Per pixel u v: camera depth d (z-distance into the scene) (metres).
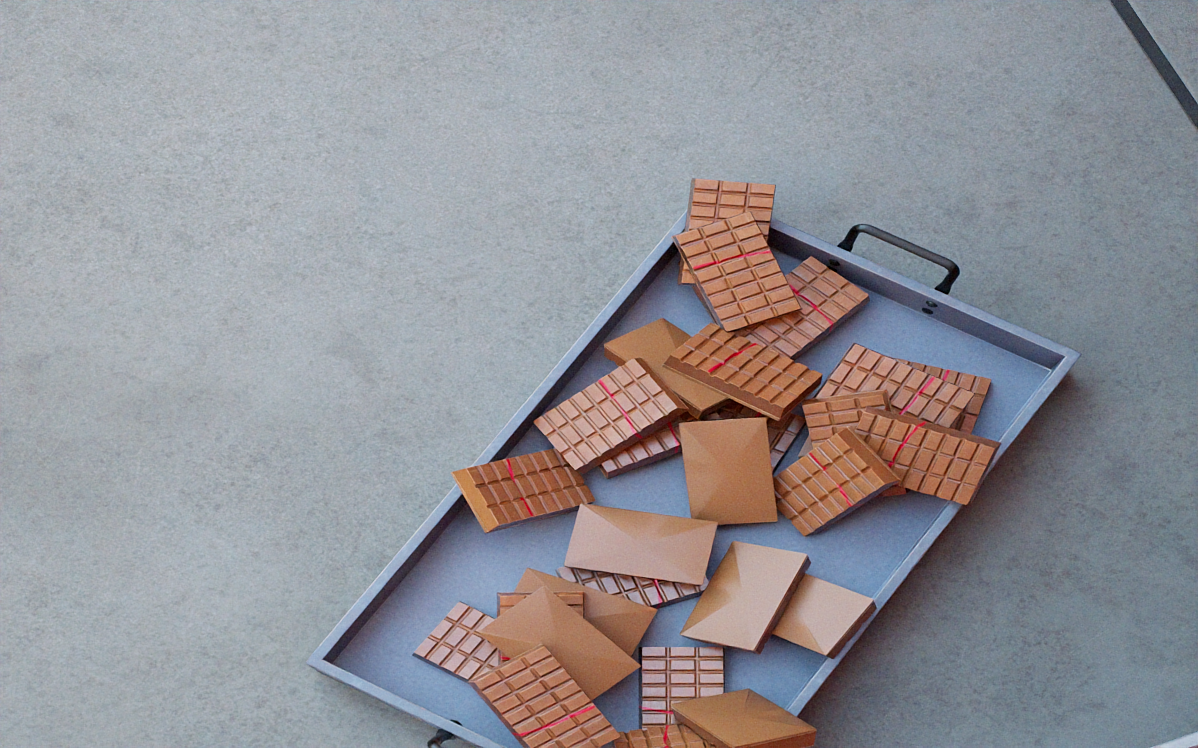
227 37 1.630
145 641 1.524
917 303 1.558
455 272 1.589
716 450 1.502
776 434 1.537
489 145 1.612
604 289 1.587
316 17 1.635
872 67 1.629
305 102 1.619
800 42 1.633
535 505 1.491
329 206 1.600
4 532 1.541
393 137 1.613
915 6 1.641
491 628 1.454
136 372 1.570
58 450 1.556
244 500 1.548
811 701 1.518
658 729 1.473
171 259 1.590
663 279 1.580
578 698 1.443
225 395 1.566
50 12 1.633
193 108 1.617
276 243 1.593
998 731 1.515
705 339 1.518
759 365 1.508
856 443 1.469
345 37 1.631
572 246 1.595
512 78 1.625
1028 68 1.630
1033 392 1.562
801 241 1.542
